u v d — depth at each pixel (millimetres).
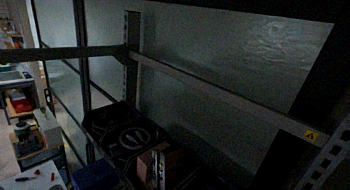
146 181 502
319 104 367
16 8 2707
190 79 511
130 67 743
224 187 488
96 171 734
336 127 313
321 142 327
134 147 569
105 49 631
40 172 1685
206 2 489
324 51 342
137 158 498
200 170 496
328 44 336
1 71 3267
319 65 352
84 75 1275
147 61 630
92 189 702
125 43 710
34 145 1906
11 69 3441
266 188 493
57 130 1898
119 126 624
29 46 2947
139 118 683
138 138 624
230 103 439
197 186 527
